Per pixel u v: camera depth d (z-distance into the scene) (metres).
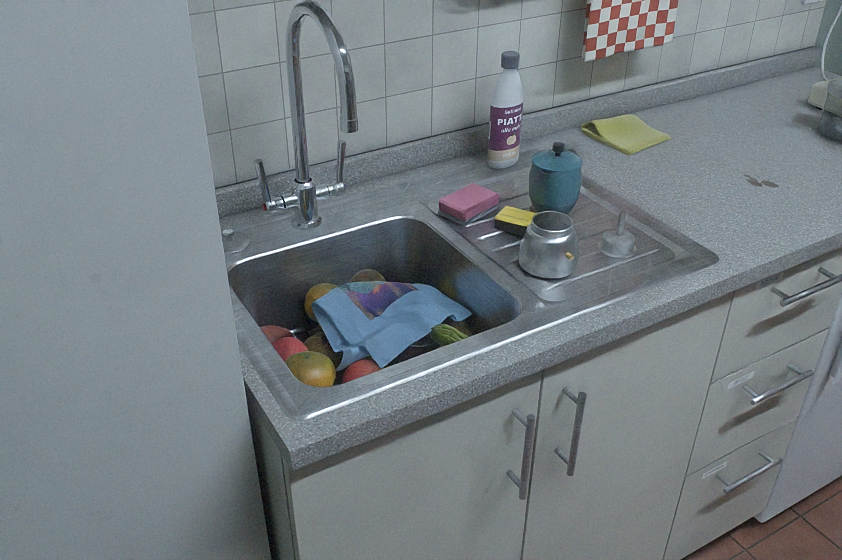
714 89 1.958
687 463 1.588
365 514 1.145
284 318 1.416
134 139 0.806
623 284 1.273
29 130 0.751
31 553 0.987
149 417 0.980
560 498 1.401
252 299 1.366
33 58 0.723
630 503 1.546
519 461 1.280
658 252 1.364
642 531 1.633
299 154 1.343
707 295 1.288
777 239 1.394
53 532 0.989
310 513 1.084
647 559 1.712
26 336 0.848
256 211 1.464
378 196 1.508
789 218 1.455
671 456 1.539
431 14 1.483
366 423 1.023
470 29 1.542
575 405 1.284
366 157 1.538
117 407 0.949
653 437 1.466
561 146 1.388
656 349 1.327
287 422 1.019
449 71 1.564
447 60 1.549
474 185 1.491
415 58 1.511
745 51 1.980
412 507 1.194
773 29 1.994
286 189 1.482
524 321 1.192
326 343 1.297
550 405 1.249
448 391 1.074
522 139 1.718
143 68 0.777
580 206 1.490
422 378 1.090
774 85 2.008
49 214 0.798
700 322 1.357
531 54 1.646
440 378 1.090
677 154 1.672
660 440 1.485
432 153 1.614
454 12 1.506
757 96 1.945
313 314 1.371
